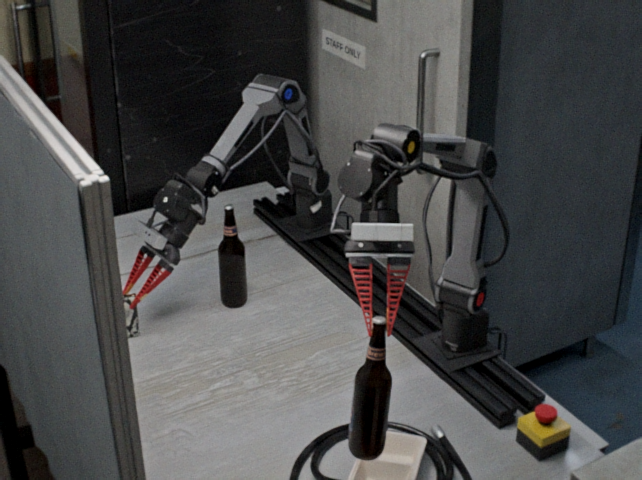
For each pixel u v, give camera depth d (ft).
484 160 5.580
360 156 4.775
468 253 6.004
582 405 10.187
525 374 10.704
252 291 7.315
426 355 6.453
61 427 4.744
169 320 6.968
